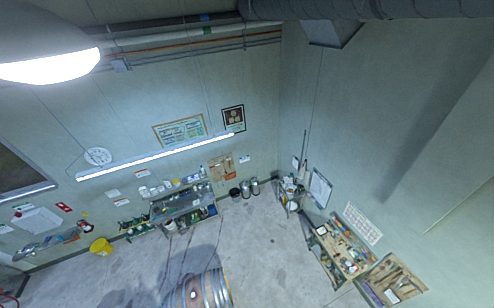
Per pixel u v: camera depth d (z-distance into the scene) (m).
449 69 1.247
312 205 3.778
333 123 2.466
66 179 3.001
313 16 1.317
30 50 0.883
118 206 3.726
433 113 1.404
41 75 0.969
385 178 1.971
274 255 3.698
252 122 3.822
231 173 4.364
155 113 2.946
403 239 1.990
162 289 3.403
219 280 2.671
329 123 2.541
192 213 4.382
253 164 4.606
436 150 1.379
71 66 1.025
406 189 1.691
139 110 2.826
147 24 2.185
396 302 2.326
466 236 1.444
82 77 2.334
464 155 1.238
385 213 2.110
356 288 3.156
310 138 3.098
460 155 1.257
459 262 1.546
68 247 3.834
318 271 3.407
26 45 0.875
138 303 3.265
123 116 2.786
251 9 2.011
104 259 3.942
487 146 1.124
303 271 3.429
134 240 4.228
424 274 1.882
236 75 3.105
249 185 5.051
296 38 2.654
